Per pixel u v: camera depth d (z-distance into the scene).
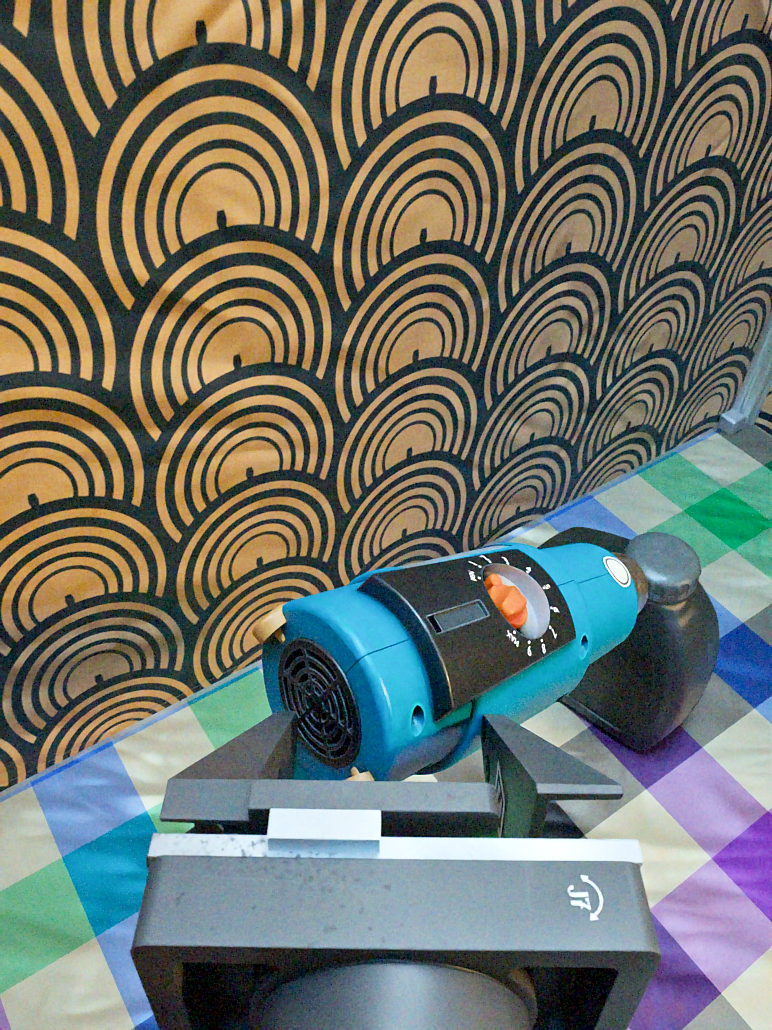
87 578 0.502
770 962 0.511
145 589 0.537
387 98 0.421
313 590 0.643
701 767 0.603
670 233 0.627
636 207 0.586
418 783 0.179
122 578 0.519
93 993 0.489
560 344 0.633
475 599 0.284
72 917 0.519
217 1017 0.205
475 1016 0.155
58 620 0.509
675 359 0.745
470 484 0.678
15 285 0.371
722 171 0.618
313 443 0.544
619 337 0.673
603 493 0.802
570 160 0.521
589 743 0.615
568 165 0.523
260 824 0.177
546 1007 0.204
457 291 0.535
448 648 0.261
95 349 0.413
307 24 0.375
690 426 0.844
